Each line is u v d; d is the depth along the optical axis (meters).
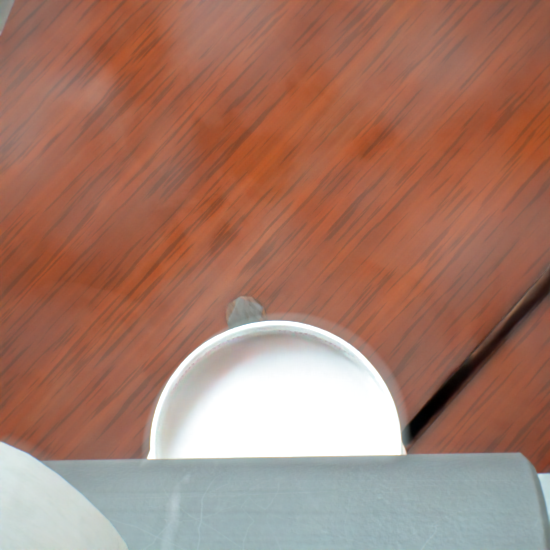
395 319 0.364
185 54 0.368
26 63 0.366
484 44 0.370
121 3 0.368
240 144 0.366
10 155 0.365
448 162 0.368
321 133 0.367
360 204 0.366
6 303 0.362
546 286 0.371
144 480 0.167
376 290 0.365
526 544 0.157
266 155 0.366
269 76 0.368
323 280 0.364
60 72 0.367
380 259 0.365
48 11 0.368
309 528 0.159
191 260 0.364
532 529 0.158
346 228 0.366
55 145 0.365
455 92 0.369
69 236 0.363
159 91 0.367
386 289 0.365
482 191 0.367
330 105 0.368
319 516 0.160
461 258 0.366
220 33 0.368
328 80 0.368
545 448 0.362
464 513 0.160
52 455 0.359
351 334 0.364
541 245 0.367
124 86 0.367
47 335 0.361
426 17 0.370
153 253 0.364
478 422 0.362
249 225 0.365
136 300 0.363
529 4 0.371
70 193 0.364
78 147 0.365
